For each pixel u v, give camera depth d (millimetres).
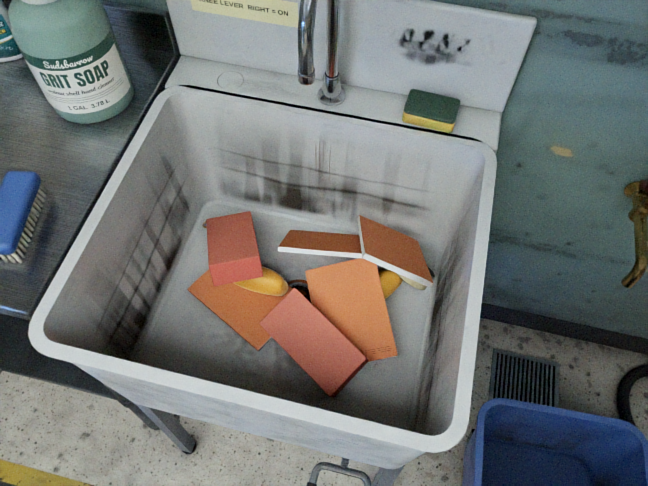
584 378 1696
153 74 1103
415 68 1017
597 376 1700
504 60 959
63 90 952
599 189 1191
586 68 958
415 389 1104
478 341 1755
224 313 1172
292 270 1242
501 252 1470
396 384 1110
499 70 978
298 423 855
